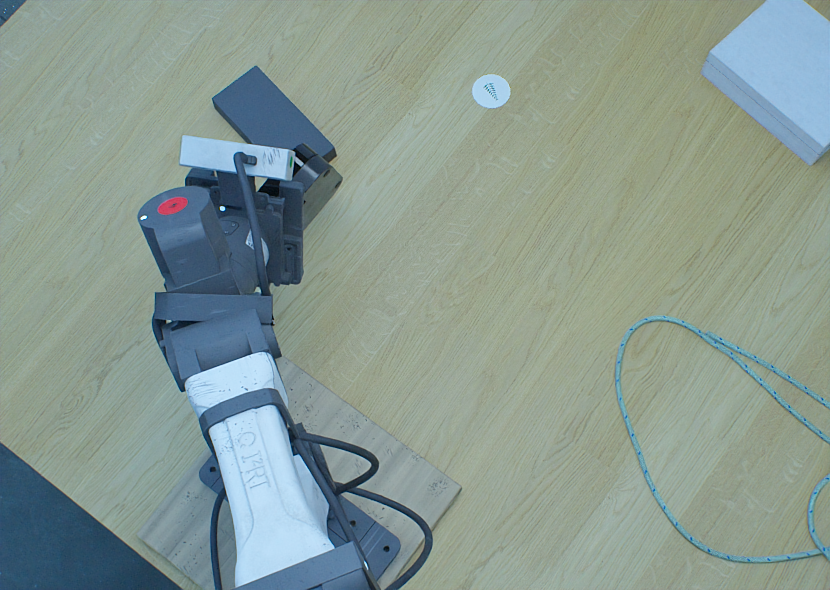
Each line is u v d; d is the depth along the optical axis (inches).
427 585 41.42
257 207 37.01
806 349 44.10
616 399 43.57
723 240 45.64
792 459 42.70
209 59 48.79
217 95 47.22
